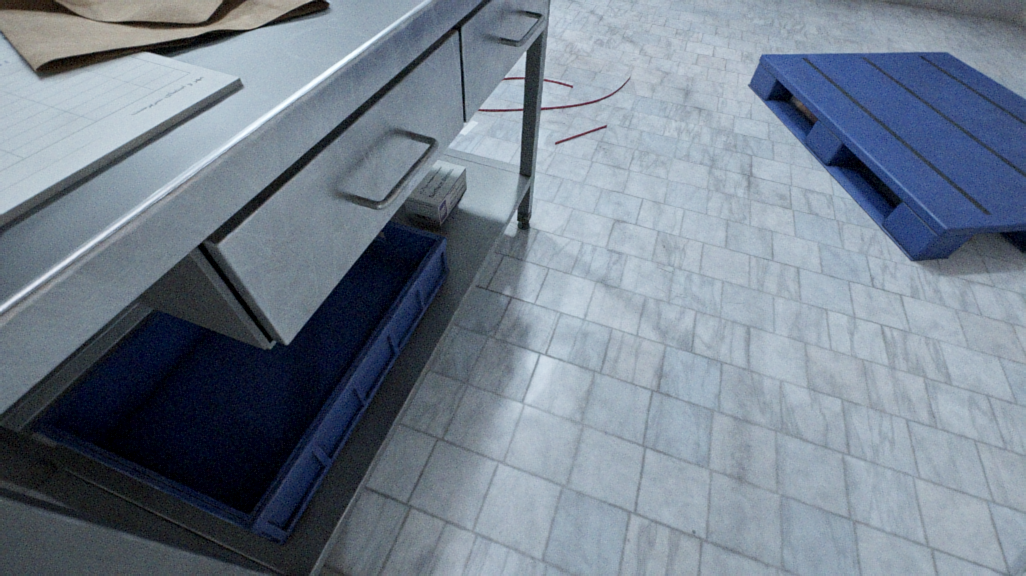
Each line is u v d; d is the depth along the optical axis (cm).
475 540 88.7
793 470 100.3
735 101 207.6
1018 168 155.1
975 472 101.8
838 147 169.4
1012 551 91.7
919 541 92.1
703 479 98.1
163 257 25.4
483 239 111.8
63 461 74.2
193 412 79.2
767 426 106.6
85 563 30.6
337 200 44.0
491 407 106.6
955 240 138.2
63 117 27.8
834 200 163.4
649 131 187.8
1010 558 90.9
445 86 59.0
